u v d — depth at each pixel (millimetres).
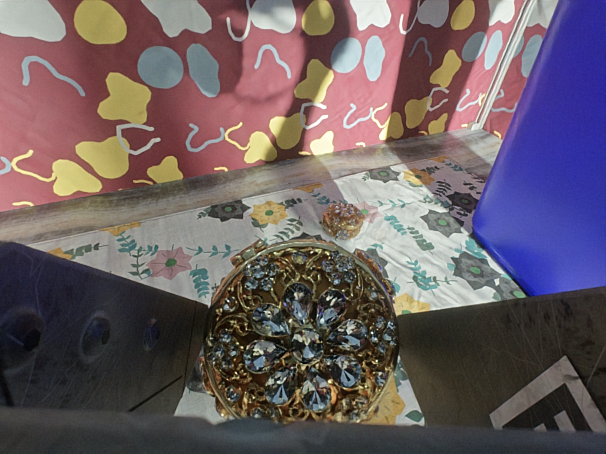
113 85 500
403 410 342
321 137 720
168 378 82
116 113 525
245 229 541
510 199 463
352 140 762
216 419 327
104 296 51
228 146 641
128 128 546
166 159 606
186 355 95
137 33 472
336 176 680
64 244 494
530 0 702
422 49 687
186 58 518
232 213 570
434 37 681
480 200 533
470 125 887
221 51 532
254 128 640
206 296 437
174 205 580
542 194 413
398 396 352
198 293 440
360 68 655
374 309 102
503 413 59
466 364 72
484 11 692
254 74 576
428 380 91
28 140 498
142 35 476
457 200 635
